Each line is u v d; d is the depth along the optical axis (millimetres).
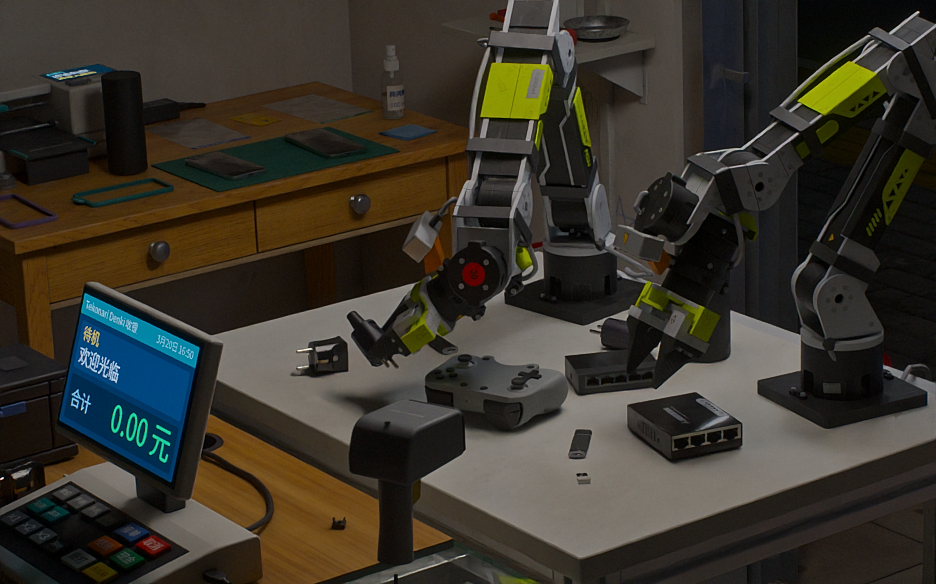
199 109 5012
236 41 5069
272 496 2869
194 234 4500
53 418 2963
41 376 2943
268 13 5096
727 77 4442
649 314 3096
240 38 5072
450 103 4991
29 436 2950
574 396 3212
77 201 4438
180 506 2713
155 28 4960
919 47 3038
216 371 2589
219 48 5050
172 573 2597
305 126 4867
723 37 4430
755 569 4755
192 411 2588
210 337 2588
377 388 3262
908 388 3151
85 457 2996
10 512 2767
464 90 4946
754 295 4599
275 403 3227
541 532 2835
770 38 4530
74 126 4669
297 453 3234
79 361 2753
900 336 6035
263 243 4585
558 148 3380
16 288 4352
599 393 3218
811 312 3160
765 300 4663
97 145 4703
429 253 3143
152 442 2633
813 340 3117
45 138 4650
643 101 4530
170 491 2603
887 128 3092
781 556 4825
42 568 2647
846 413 3087
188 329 2610
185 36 5001
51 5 4825
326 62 5198
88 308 2748
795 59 4518
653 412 3063
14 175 4630
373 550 2726
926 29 3047
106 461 2982
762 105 4554
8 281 4390
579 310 3460
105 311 2722
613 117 4606
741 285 4596
